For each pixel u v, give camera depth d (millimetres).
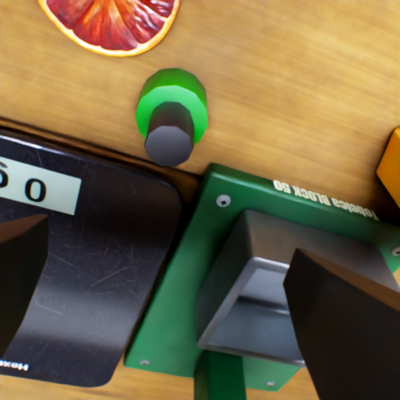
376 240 225
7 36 163
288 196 205
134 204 197
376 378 55
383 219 222
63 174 185
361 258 210
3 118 190
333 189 217
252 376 318
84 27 158
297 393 362
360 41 168
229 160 203
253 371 313
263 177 210
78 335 266
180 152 148
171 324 271
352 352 60
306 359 72
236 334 232
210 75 175
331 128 193
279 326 250
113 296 241
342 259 202
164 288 247
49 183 187
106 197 194
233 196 203
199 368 294
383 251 231
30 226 63
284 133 194
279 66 174
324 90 181
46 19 159
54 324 258
